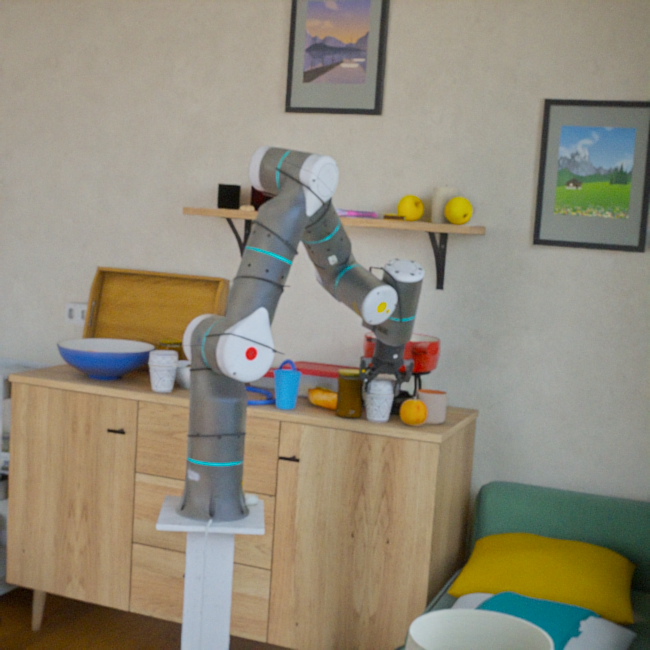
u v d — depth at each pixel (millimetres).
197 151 3234
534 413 2917
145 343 3181
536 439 2920
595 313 2836
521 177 2880
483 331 2952
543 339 2892
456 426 2715
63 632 3161
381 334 2525
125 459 2918
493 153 2903
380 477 2648
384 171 3021
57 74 3398
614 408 2836
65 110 3397
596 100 2765
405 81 2979
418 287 2462
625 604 2302
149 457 2890
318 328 3133
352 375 2682
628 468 2834
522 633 1291
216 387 2173
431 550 2625
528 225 2883
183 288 3268
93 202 3384
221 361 2089
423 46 2952
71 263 3432
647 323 2788
